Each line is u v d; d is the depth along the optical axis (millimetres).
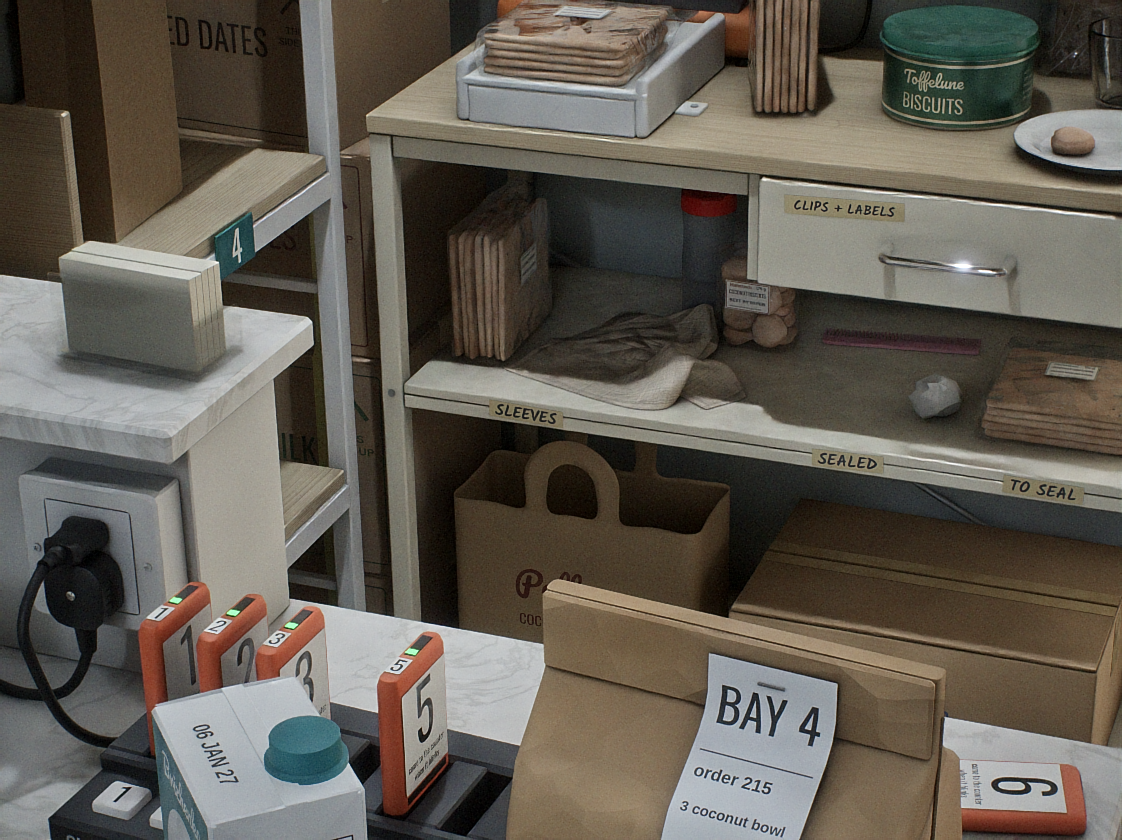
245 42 2567
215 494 1309
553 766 1007
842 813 960
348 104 2564
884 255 2274
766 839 957
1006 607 2584
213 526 1312
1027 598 2601
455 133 2433
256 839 898
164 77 2280
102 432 1244
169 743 941
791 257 2349
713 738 988
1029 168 2275
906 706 953
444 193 2749
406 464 2629
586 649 1017
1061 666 2475
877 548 2712
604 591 1018
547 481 2692
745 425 2476
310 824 905
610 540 2694
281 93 2571
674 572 2678
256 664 1137
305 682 1165
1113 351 2637
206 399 1268
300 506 2510
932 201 2272
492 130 2416
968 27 2411
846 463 2430
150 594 1283
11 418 1262
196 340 1280
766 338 2643
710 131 2393
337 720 1216
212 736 944
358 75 2572
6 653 1373
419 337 2715
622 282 2849
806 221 2327
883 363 2617
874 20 2653
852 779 967
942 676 951
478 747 1190
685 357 2517
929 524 2764
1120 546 2803
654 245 2865
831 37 2679
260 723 951
